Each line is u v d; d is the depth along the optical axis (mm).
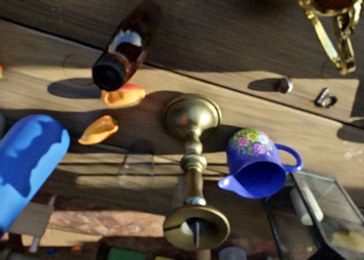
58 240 2060
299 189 525
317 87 478
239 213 693
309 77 467
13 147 414
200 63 456
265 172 516
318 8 247
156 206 686
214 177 619
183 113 480
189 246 319
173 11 410
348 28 265
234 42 435
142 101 504
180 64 458
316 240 590
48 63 465
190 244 319
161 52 447
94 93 497
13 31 435
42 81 486
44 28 430
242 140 474
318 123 523
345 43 289
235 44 436
